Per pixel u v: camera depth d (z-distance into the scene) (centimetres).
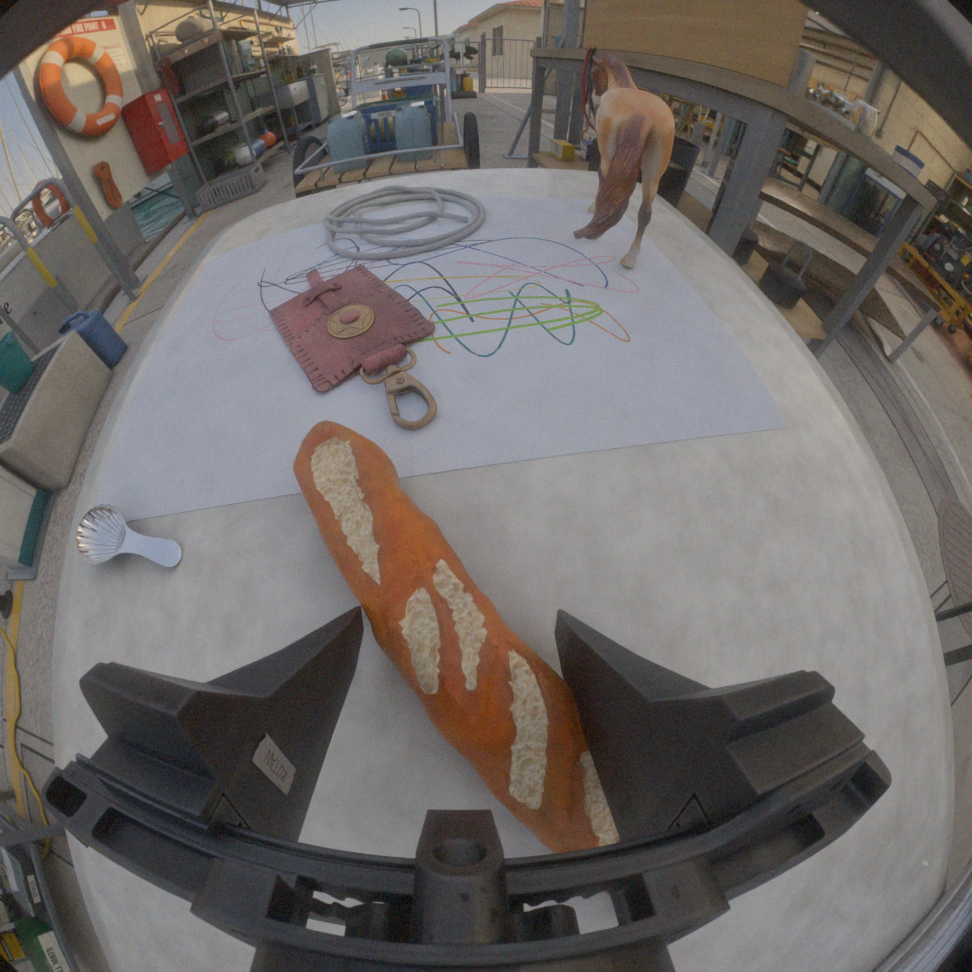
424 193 30.3
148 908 5.2
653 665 7.8
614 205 16.7
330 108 376.2
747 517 14.6
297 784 6.4
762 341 20.3
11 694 47.2
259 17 171.2
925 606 11.7
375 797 9.9
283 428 16.8
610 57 16.4
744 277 25.2
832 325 80.4
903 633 11.1
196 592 13.1
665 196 95.7
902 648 10.7
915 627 11.1
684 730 5.2
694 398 17.6
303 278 23.2
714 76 34.7
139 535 13.1
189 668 11.5
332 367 18.1
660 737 5.8
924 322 87.3
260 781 5.2
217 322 21.5
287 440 16.5
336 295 20.7
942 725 7.9
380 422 16.8
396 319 19.4
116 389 104.9
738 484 15.3
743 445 16.3
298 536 14.4
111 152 90.9
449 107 137.4
